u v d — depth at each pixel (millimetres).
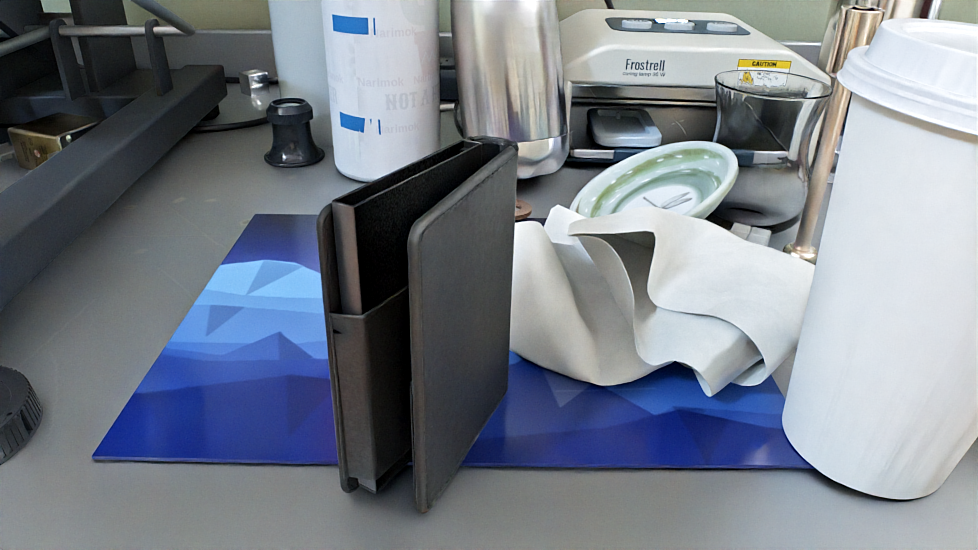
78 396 276
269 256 377
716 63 471
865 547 219
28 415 254
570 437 258
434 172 207
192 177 481
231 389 278
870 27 293
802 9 715
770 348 259
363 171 469
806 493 239
